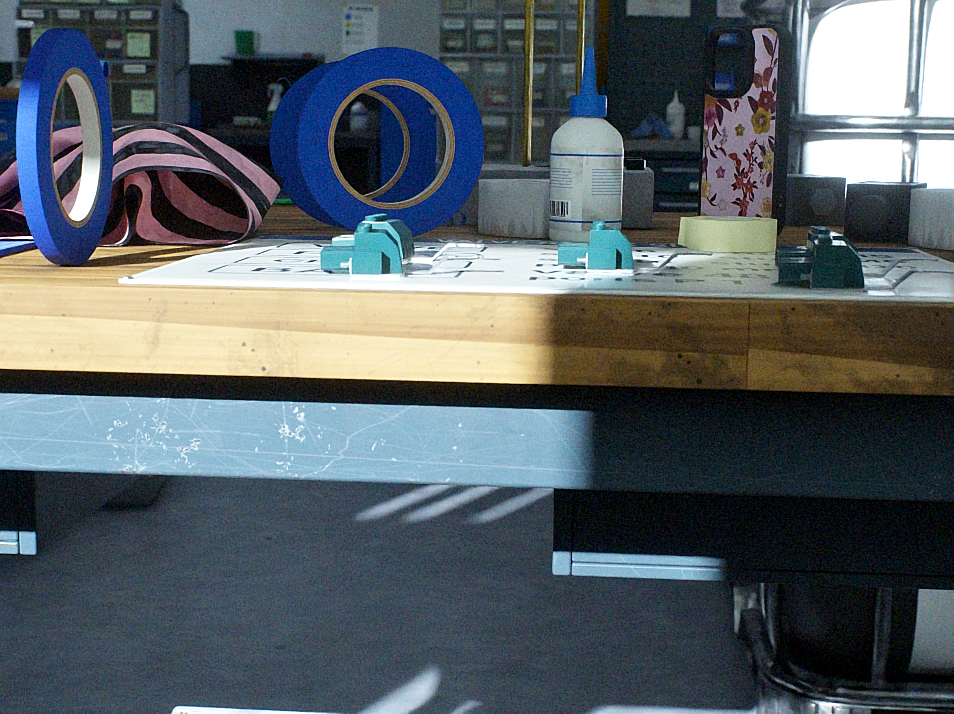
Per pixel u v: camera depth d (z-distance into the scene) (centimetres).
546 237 105.8
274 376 70.6
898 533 93.5
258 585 312.5
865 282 75.8
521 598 306.6
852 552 93.9
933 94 215.3
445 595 307.8
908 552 93.6
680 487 74.4
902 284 75.1
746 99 107.1
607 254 78.7
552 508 379.6
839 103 219.9
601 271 78.9
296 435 75.5
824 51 222.9
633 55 614.6
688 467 74.2
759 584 254.6
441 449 75.0
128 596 303.9
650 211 116.6
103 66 84.2
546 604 303.0
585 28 587.8
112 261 83.4
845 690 226.4
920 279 77.8
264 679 259.6
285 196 879.4
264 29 913.4
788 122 105.6
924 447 73.1
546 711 247.3
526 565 329.8
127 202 101.1
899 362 68.1
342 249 75.5
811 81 225.8
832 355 68.3
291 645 276.8
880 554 93.8
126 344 70.9
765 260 87.8
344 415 75.2
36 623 286.7
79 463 76.7
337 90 96.7
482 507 379.5
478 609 299.2
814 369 68.5
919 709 225.2
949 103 215.3
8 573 318.0
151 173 94.8
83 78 80.9
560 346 69.3
